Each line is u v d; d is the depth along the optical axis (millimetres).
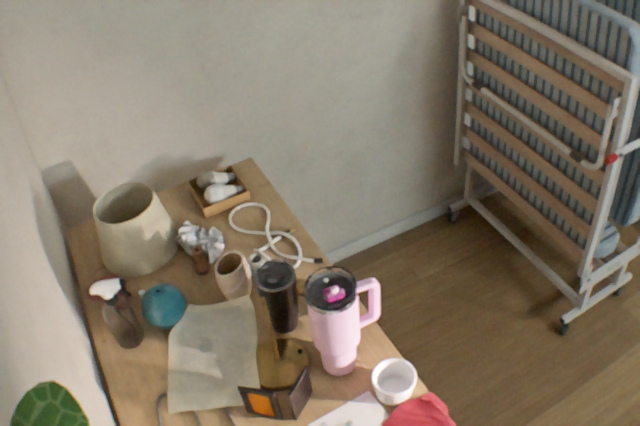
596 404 1897
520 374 2040
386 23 1970
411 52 2092
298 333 1351
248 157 2028
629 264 2363
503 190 2234
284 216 1650
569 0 1553
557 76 1722
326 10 1835
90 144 1711
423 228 2645
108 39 1553
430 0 1995
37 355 809
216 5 1654
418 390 1212
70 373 994
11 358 665
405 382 1224
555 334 2150
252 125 1961
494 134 2182
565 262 2415
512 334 2176
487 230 2601
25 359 731
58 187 1735
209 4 1642
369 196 2417
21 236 1040
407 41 2055
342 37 1923
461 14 1974
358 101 2111
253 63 1828
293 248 1555
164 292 1334
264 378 1246
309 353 1308
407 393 1160
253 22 1744
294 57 1884
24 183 1287
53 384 273
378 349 1300
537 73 1803
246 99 1892
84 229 1678
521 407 1938
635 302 2209
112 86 1642
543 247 2492
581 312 2112
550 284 2336
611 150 1591
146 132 1786
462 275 2422
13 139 1319
